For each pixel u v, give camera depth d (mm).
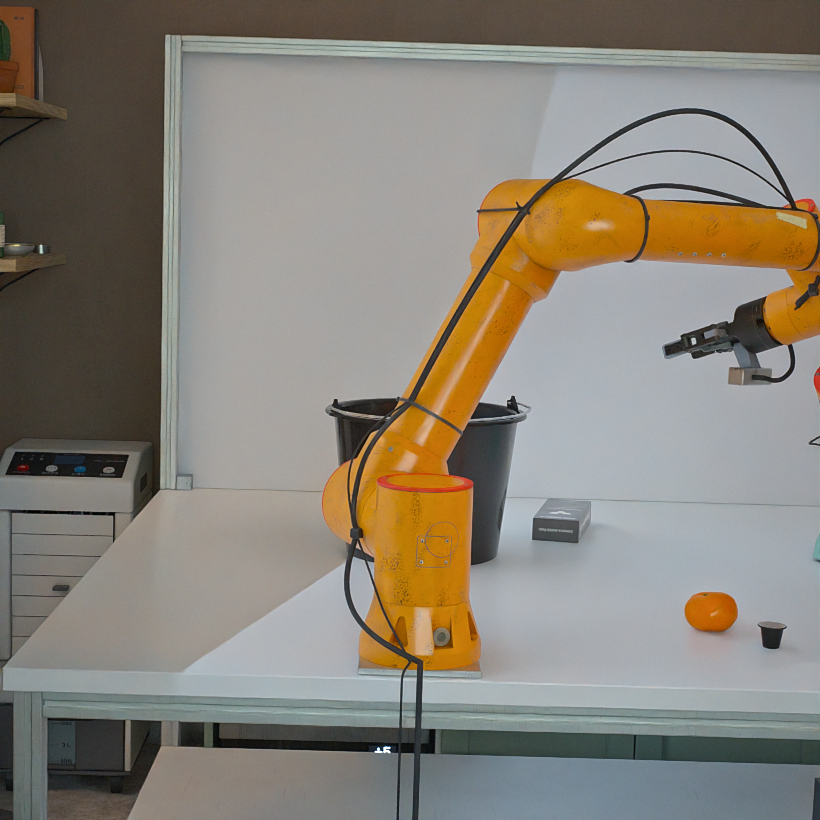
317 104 3002
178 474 3076
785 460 3086
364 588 2317
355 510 1981
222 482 3089
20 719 1890
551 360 3061
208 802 2822
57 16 3618
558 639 2072
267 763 3027
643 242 1967
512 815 2804
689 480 3090
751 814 2843
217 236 3032
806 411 3074
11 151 3653
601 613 2213
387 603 1908
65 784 3520
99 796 3456
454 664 1896
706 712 1891
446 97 3001
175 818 2744
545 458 3084
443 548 1888
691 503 3086
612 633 2109
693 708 1880
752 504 3261
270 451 3082
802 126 3009
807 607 2284
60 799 3432
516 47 2960
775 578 2462
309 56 2983
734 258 2035
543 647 2031
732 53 2963
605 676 1912
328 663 1931
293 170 3017
